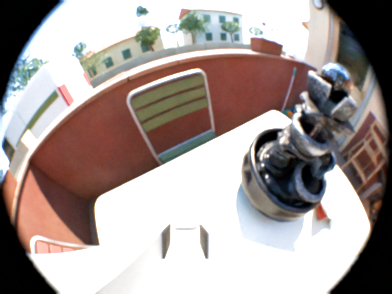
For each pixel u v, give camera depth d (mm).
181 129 956
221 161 307
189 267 155
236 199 238
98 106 517
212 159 314
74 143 547
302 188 109
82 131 542
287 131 130
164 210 242
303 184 116
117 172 932
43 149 379
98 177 850
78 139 552
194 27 7626
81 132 541
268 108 1341
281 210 127
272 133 229
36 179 335
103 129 626
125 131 726
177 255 174
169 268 155
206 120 1011
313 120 81
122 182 1052
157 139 912
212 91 825
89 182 825
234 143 339
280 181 155
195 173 294
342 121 58
